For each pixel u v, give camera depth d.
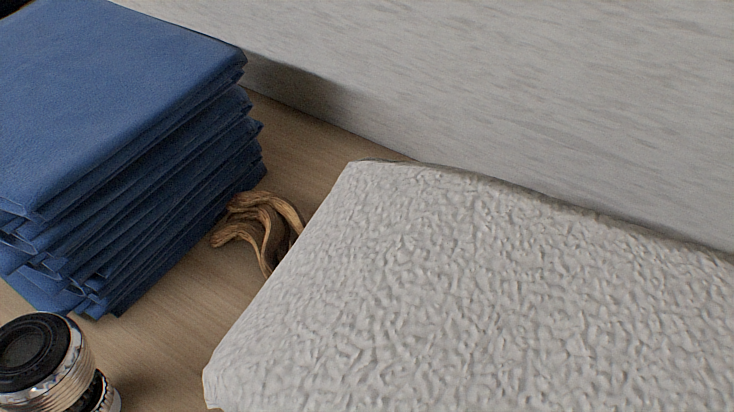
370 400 0.178
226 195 0.367
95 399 0.260
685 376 0.179
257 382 0.186
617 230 0.224
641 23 0.253
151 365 0.294
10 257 0.262
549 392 0.179
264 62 0.430
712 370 0.180
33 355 0.222
